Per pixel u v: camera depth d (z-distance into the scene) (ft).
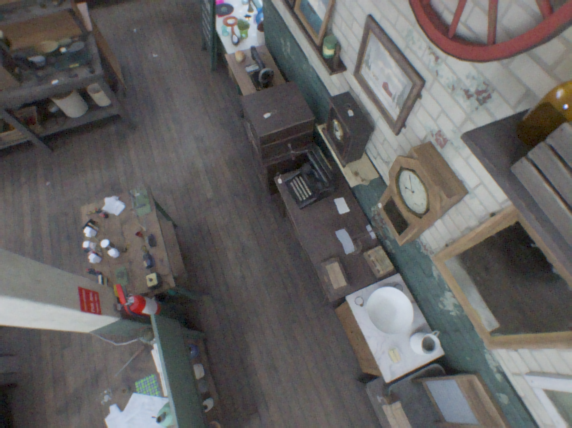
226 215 10.577
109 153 11.639
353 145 6.099
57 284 4.050
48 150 11.498
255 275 9.716
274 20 9.388
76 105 11.088
